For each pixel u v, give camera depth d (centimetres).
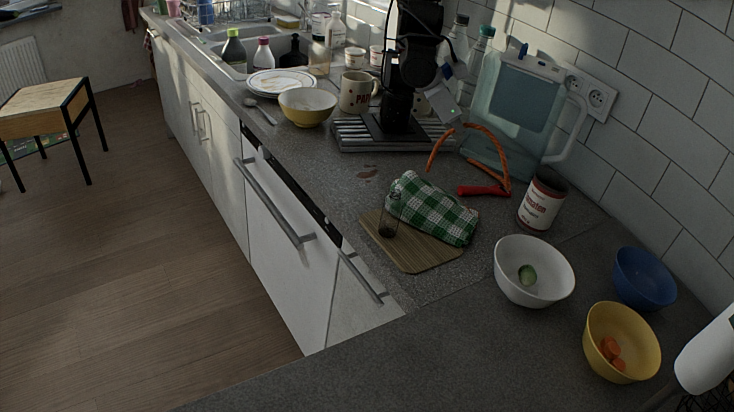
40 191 240.2
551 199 66.8
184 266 194.7
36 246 207.3
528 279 60.3
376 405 52.8
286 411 52.7
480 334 59.3
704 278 59.4
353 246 76.2
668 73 52.4
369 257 72.0
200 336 169.7
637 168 68.0
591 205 80.6
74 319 175.9
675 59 49.5
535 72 66.9
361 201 79.4
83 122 298.5
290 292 135.0
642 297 55.5
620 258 63.7
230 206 171.4
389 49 79.4
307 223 102.9
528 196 71.0
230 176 155.4
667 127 57.7
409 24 59.7
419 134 89.9
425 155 90.7
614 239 73.3
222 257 197.9
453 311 62.2
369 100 101.4
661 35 49.8
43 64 296.4
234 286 186.3
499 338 58.7
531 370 55.0
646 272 62.9
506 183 74.7
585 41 66.9
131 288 186.7
